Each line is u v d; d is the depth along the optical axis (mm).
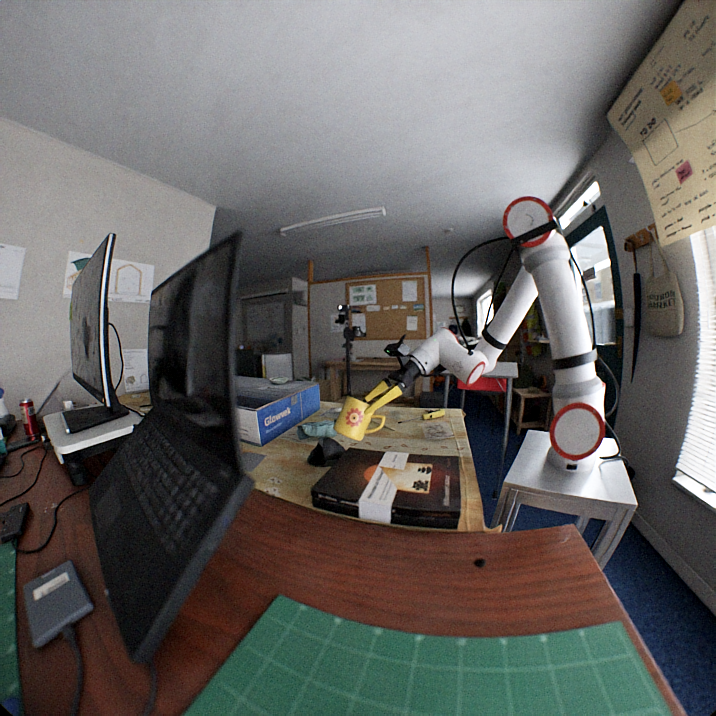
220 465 229
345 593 202
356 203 2087
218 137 945
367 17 351
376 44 483
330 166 1476
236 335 6309
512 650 80
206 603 142
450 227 2563
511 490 402
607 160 686
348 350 2451
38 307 500
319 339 3863
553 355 375
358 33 427
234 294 218
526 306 536
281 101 791
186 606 126
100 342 294
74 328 423
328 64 589
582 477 332
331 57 549
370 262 4163
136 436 327
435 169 1480
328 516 380
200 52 364
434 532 320
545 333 2241
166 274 1411
